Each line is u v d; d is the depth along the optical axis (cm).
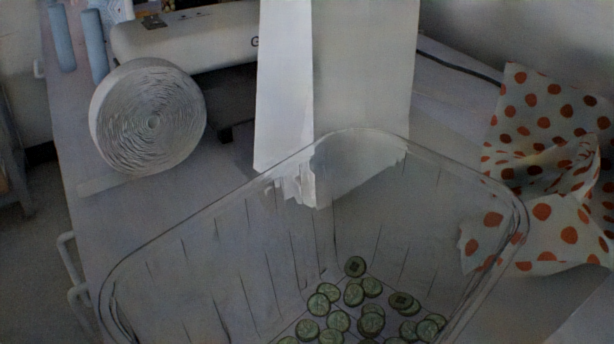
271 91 36.3
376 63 35.3
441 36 72.5
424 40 72.7
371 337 26.8
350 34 31.8
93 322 130.6
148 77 36.2
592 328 27.4
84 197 37.9
